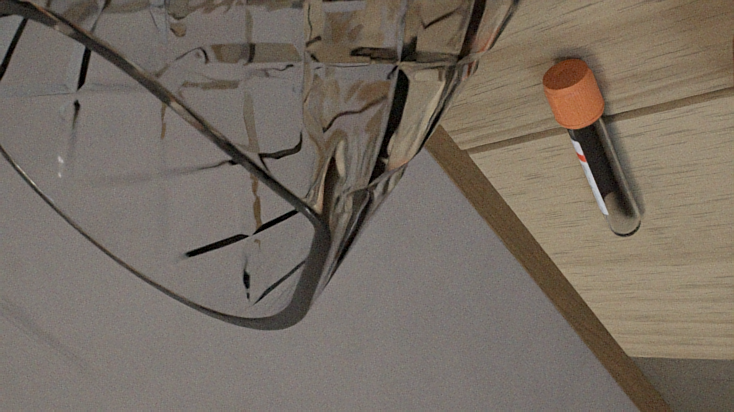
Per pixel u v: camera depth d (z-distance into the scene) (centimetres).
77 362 127.7
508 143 33.8
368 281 162.5
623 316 38.3
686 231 31.9
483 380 177.4
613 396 202.3
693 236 31.8
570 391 193.3
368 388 159.6
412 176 172.2
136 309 134.3
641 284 35.8
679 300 35.2
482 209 182.1
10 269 123.4
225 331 143.2
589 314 199.3
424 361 168.5
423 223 172.5
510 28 29.1
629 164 30.9
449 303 174.2
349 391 156.9
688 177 29.7
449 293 174.6
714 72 25.9
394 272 166.6
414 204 171.7
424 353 168.7
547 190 34.6
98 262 131.5
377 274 164.0
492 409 178.0
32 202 126.5
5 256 123.2
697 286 33.9
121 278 133.4
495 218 184.1
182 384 137.5
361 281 161.5
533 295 189.5
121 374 131.6
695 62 26.0
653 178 30.7
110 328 131.4
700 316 35.2
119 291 133.0
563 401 191.5
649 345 38.8
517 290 186.7
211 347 141.3
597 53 27.9
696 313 35.2
